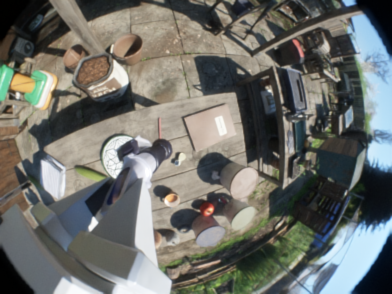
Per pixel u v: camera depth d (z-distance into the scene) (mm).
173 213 547
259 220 1941
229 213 553
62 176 344
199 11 1085
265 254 1763
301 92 879
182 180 535
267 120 1221
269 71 849
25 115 590
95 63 579
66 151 369
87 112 981
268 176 1257
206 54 1228
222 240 1746
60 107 847
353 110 2713
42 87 549
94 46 546
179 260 1567
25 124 614
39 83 501
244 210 516
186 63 1189
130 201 51
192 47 1173
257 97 1216
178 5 992
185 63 1186
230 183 469
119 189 66
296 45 1028
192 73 1225
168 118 481
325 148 1010
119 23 861
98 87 682
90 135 400
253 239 2045
